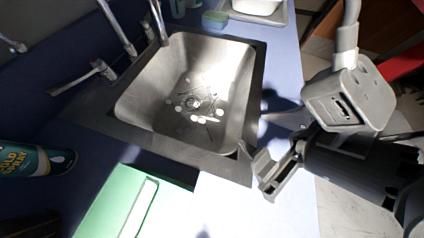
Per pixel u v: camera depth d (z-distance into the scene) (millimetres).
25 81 200
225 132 410
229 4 521
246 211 178
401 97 1420
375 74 77
